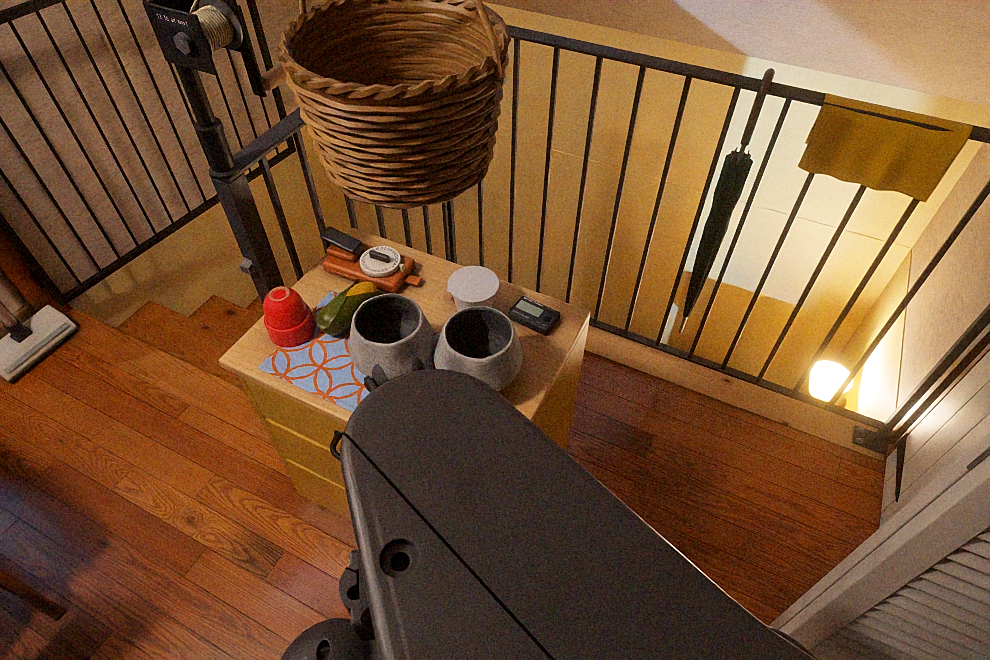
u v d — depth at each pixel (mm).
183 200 2261
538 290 1961
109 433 1785
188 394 1869
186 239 2473
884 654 999
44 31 1762
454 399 160
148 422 1809
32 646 1417
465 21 784
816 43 1821
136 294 2348
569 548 134
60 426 1801
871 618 944
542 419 1128
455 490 143
